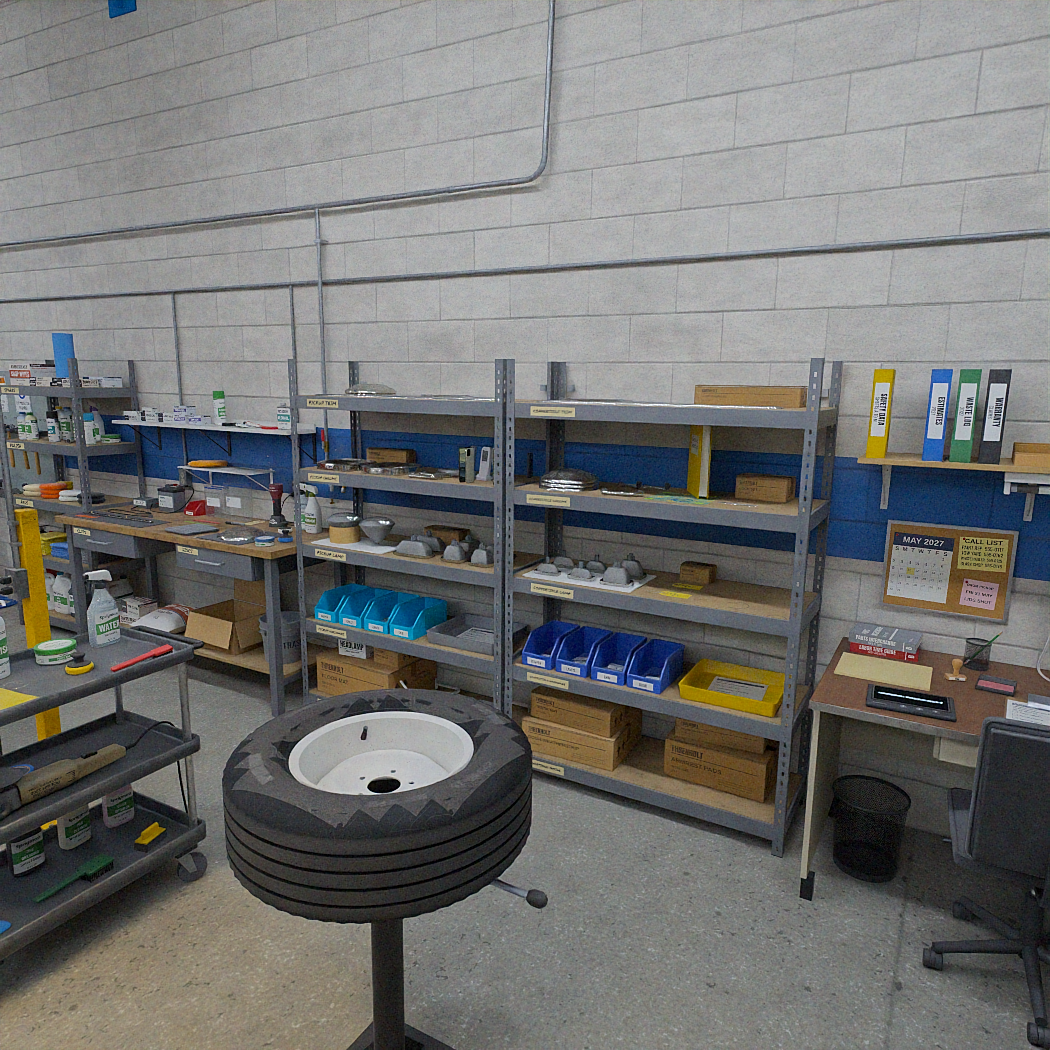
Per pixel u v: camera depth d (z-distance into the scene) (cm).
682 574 327.9
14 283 557.5
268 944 244.0
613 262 332.8
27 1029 213.1
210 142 441.2
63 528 578.5
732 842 300.2
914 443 289.3
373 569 433.2
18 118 523.5
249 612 464.1
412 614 388.5
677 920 256.7
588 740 331.0
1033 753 198.6
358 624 385.2
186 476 493.8
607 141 328.2
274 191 423.8
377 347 406.4
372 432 417.5
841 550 308.2
